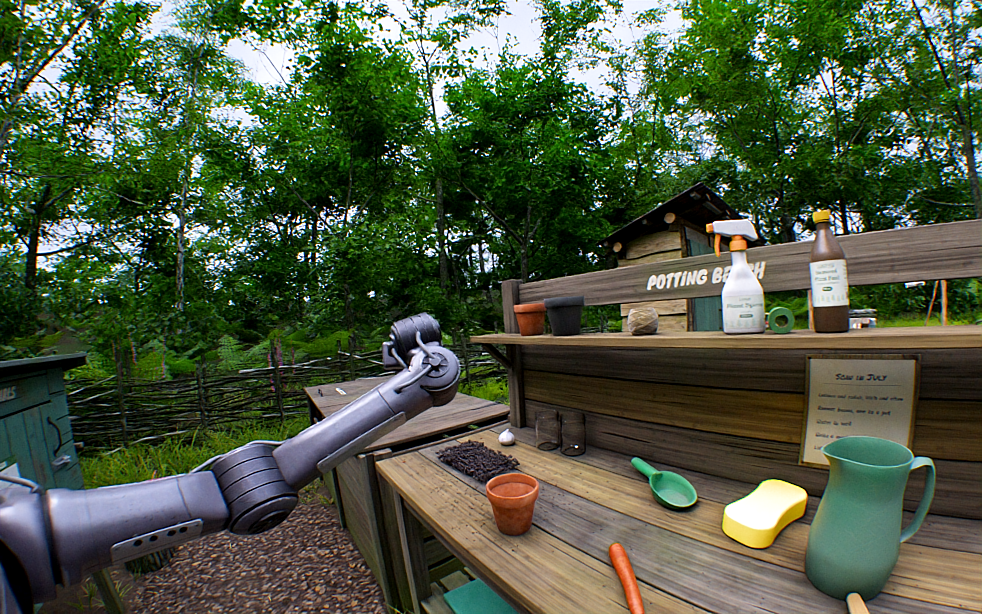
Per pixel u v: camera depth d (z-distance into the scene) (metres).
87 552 0.148
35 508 0.125
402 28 6.134
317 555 1.547
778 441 0.562
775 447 0.562
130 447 2.517
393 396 0.416
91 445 2.328
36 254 7.463
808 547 0.324
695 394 0.719
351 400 2.002
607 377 0.941
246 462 0.315
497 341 1.072
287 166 9.306
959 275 0.280
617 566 0.435
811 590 0.288
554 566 0.480
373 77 8.427
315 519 1.915
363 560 1.537
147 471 2.155
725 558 0.411
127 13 7.325
